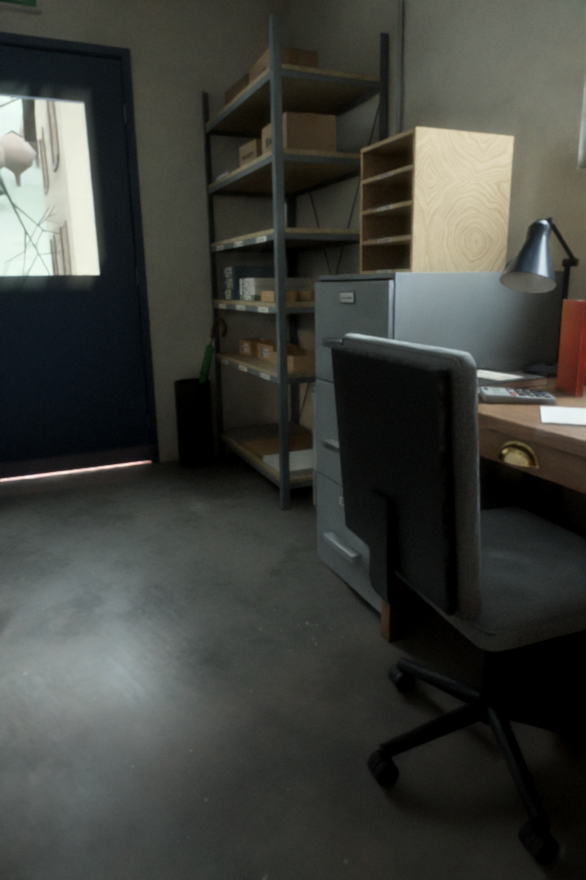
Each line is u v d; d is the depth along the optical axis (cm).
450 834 112.1
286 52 257.1
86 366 326.8
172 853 109.2
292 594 199.9
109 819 116.4
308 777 125.6
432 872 104.9
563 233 180.0
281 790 122.5
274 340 365.7
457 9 210.4
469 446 87.6
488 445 122.6
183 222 329.8
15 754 133.1
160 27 305.1
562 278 179.7
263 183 311.1
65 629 181.6
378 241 181.7
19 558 229.9
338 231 256.7
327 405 198.0
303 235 250.8
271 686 154.2
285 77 242.8
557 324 182.8
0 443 317.8
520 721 128.1
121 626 182.7
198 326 345.4
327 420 199.2
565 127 175.3
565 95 174.1
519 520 136.0
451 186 167.1
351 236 259.6
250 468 338.2
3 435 317.6
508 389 135.1
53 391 322.8
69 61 293.6
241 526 257.0
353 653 167.4
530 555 121.6
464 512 90.7
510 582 108.7
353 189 287.8
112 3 294.6
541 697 148.5
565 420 110.8
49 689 154.5
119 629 181.1
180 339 342.8
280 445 268.6
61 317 316.6
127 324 330.7
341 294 180.2
